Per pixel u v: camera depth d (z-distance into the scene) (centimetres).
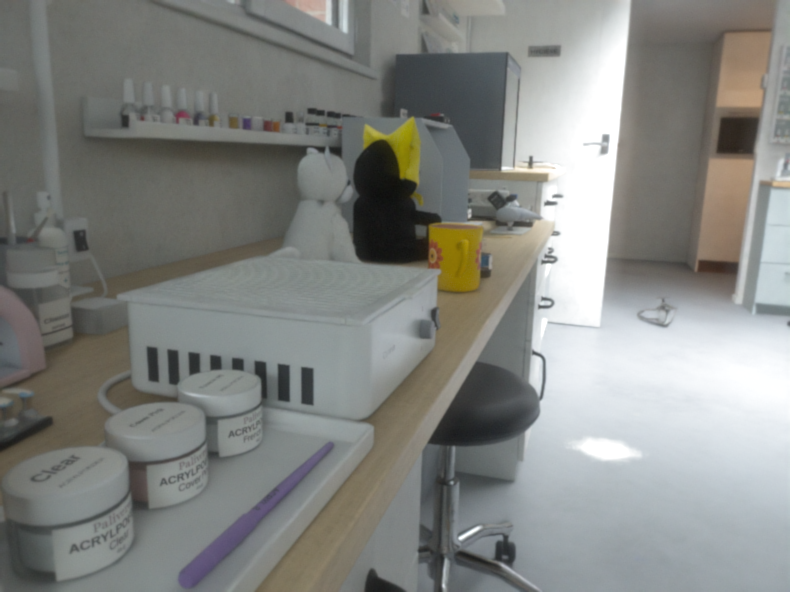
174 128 107.6
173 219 125.1
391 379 55.5
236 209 146.9
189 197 129.4
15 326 58.3
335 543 35.9
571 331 375.7
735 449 226.5
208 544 34.9
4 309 56.7
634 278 549.1
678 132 622.3
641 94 625.0
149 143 116.5
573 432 237.2
